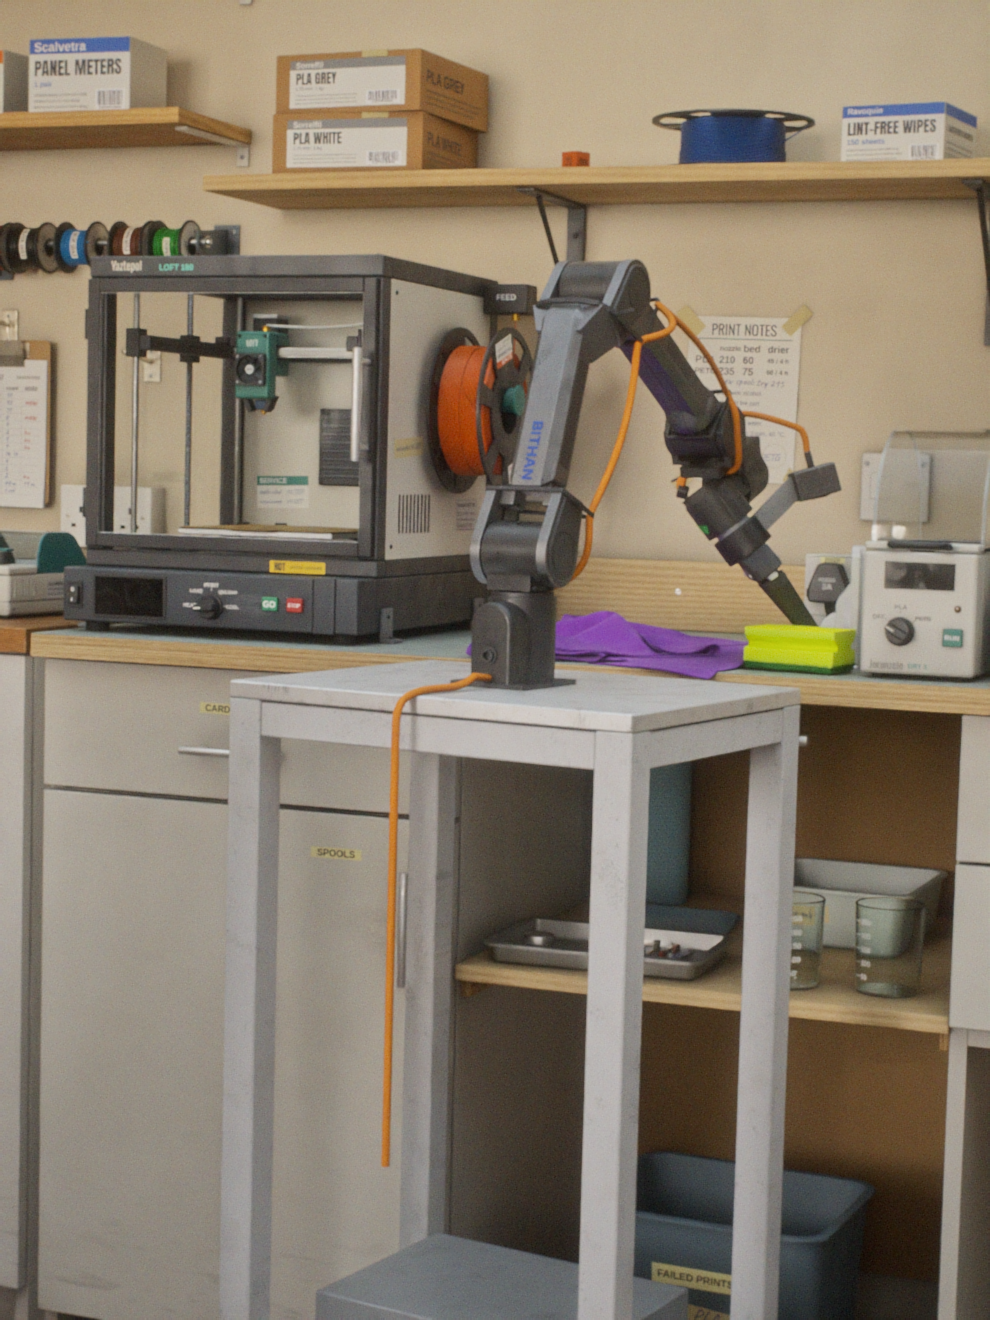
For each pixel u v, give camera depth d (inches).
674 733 80.68
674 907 114.63
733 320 120.25
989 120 115.13
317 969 104.83
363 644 106.34
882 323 117.63
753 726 86.08
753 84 119.19
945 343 116.58
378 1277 90.61
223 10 129.48
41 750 113.01
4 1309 117.40
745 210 119.76
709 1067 122.29
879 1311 120.32
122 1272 109.44
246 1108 87.01
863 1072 119.38
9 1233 113.73
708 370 120.90
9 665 111.69
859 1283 120.60
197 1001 107.11
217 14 129.63
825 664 96.38
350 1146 104.80
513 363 113.07
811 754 119.29
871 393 118.05
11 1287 113.89
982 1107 99.88
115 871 108.21
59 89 125.32
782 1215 108.79
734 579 120.34
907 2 116.18
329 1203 105.36
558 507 86.23
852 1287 105.54
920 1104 118.43
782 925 89.26
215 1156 107.29
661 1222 101.73
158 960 107.70
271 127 128.90
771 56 118.77
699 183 112.27
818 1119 120.38
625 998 78.69
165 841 107.17
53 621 115.79
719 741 83.73
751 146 112.57
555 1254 117.51
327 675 89.26
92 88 124.72
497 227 124.59
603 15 121.77
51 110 125.54
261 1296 88.14
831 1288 102.06
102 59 124.43
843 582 112.22
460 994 103.62
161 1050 107.94
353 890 103.95
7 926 112.66
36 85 125.72
